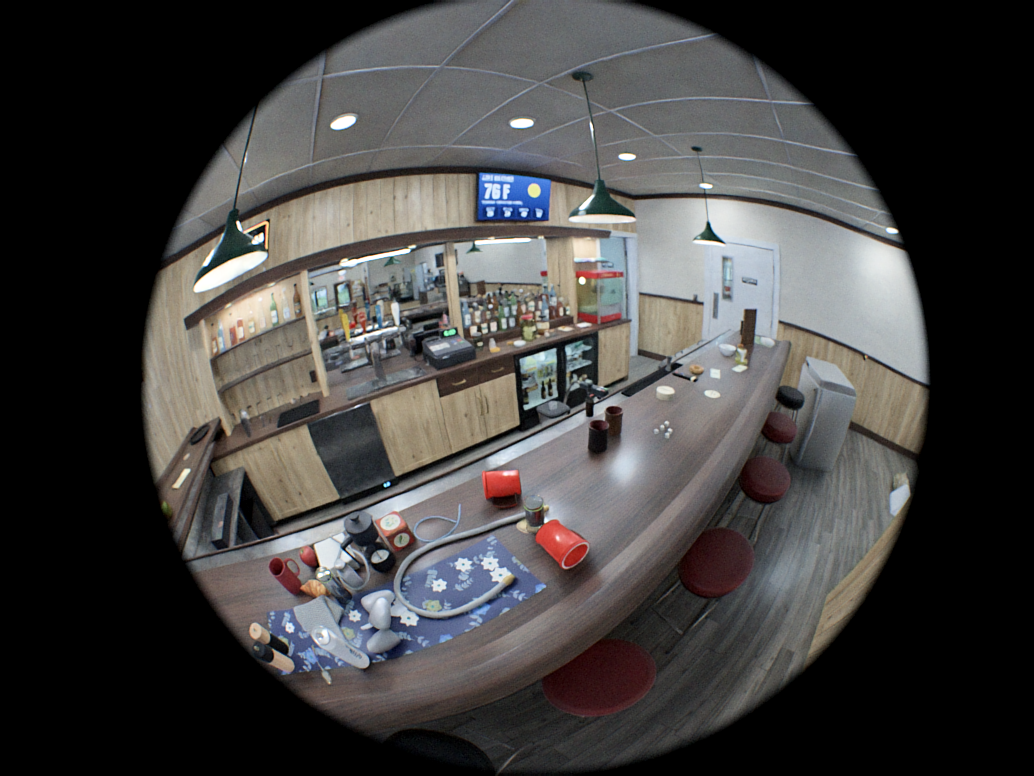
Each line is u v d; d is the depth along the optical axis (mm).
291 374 2102
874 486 1147
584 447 1175
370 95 699
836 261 1917
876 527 744
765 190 2158
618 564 649
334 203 1898
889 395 1423
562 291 3840
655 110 1185
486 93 1068
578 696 449
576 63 728
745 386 1538
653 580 584
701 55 361
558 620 506
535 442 1280
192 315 925
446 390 2607
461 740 247
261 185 970
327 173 1559
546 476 1033
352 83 495
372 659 347
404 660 378
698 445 1097
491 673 366
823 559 973
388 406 2301
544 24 369
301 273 1773
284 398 2090
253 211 1257
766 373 1659
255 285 1464
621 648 616
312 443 1904
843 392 1567
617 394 1643
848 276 1802
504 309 3321
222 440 1409
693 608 1214
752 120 770
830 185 914
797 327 2878
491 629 506
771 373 1609
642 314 5084
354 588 542
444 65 639
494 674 364
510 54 633
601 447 1127
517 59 691
